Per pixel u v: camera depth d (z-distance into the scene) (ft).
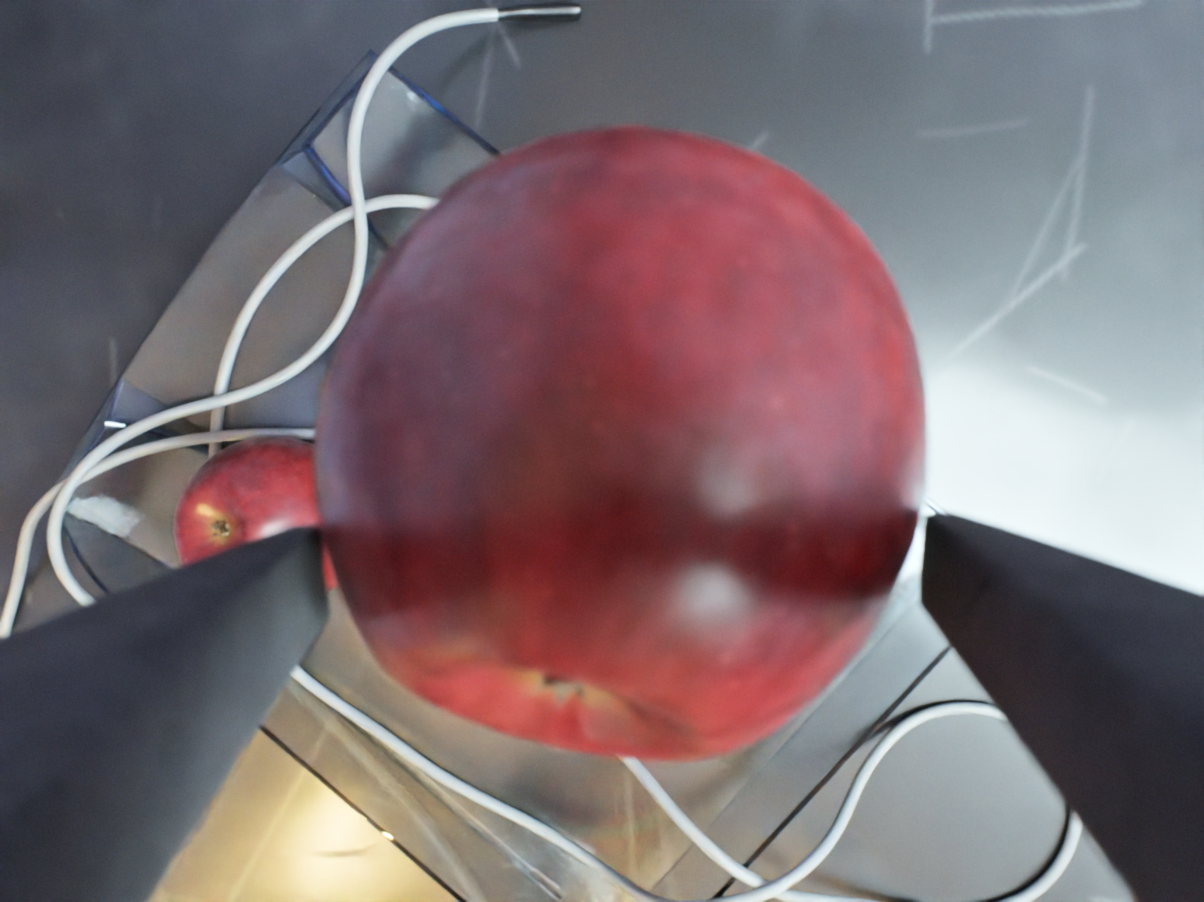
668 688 0.317
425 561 0.315
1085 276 1.397
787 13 1.403
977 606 0.343
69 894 0.216
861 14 1.392
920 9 1.383
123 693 0.252
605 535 0.299
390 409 0.323
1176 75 1.357
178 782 0.270
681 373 0.301
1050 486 1.432
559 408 0.299
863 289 0.348
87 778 0.225
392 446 0.320
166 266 1.543
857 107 1.406
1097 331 1.403
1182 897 0.224
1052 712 0.286
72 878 0.218
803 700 0.363
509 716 0.402
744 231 0.330
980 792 1.491
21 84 1.537
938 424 1.440
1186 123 1.362
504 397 0.304
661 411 0.299
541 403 0.301
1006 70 1.379
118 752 0.239
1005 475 1.438
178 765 0.270
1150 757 0.235
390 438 0.321
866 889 1.527
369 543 0.332
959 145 1.396
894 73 1.395
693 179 0.340
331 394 0.357
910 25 1.387
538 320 0.308
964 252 1.411
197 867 1.648
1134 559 1.431
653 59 1.429
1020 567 0.328
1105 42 1.362
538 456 0.299
